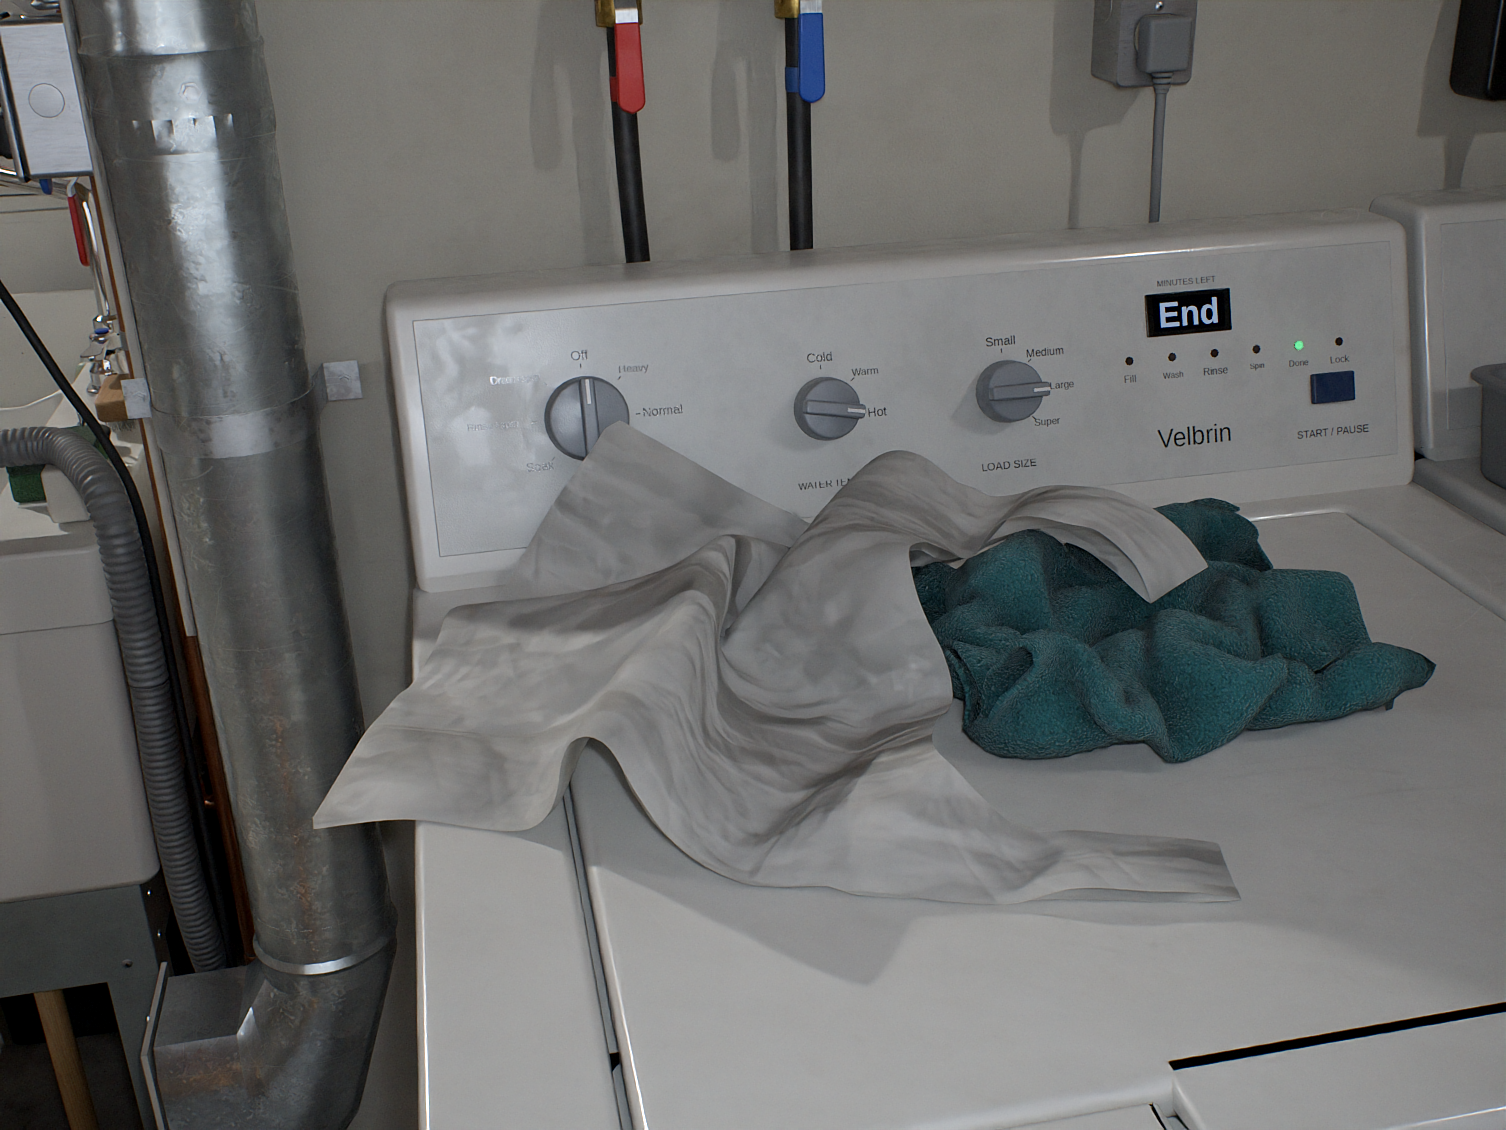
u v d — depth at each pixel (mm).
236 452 982
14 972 1338
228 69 905
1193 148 1169
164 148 904
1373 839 686
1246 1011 587
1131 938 629
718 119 1090
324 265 1075
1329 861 672
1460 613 886
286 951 1142
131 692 1189
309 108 1034
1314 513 1036
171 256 930
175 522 1028
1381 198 1126
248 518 1001
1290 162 1189
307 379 1011
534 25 1041
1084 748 734
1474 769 736
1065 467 1018
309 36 1016
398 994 1326
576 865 727
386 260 1082
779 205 1123
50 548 1184
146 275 941
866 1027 586
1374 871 665
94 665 1228
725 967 620
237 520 1000
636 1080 565
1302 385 1042
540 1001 605
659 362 963
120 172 919
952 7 1092
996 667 735
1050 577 843
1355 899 647
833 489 991
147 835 1307
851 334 983
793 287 974
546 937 641
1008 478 1012
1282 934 628
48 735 1245
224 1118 1183
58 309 1956
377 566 1170
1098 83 1134
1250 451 1041
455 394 943
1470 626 871
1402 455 1062
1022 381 983
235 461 985
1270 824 699
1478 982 598
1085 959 618
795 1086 558
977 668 757
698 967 621
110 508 1131
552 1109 552
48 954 1337
